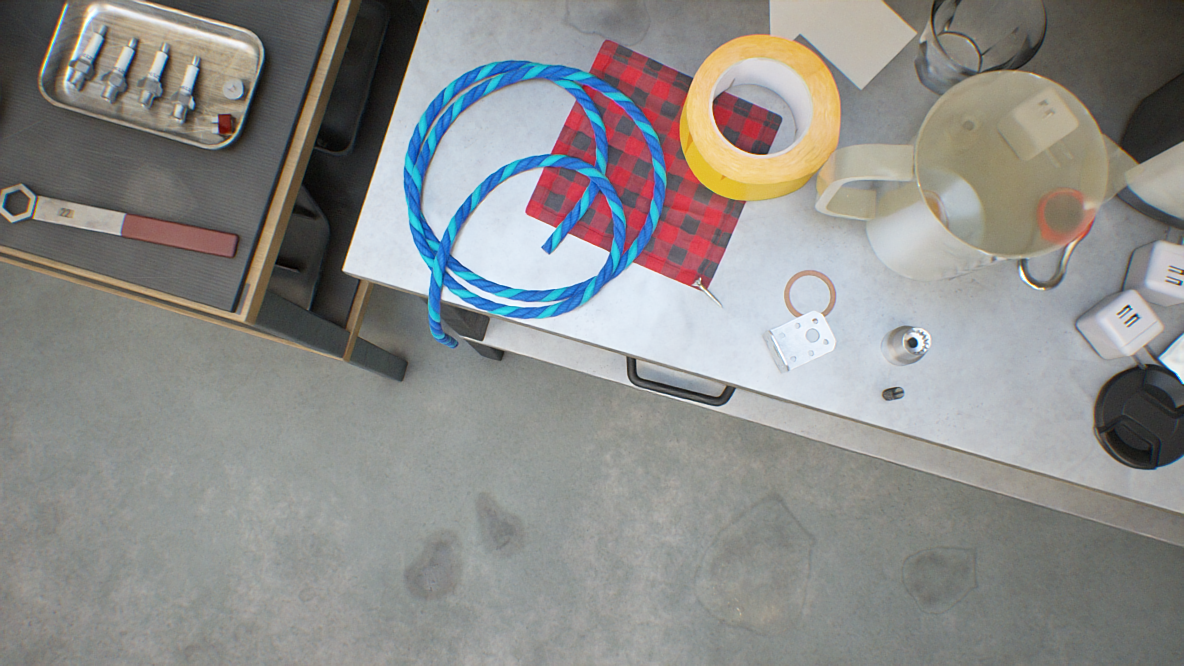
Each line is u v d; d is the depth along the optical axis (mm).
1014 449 810
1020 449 810
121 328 1734
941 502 1694
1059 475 808
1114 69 845
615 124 841
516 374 1722
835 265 828
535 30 852
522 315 816
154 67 925
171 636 1676
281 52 942
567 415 1714
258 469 1706
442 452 1708
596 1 854
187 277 919
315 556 1689
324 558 1689
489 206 835
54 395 1722
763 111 842
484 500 1698
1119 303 782
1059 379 816
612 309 825
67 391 1722
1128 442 808
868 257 829
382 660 1670
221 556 1690
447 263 821
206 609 1680
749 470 1702
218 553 1691
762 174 783
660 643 1670
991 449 810
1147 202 802
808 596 1678
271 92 938
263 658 1671
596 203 834
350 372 1724
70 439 1713
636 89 844
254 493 1701
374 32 1340
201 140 928
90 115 912
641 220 831
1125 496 806
